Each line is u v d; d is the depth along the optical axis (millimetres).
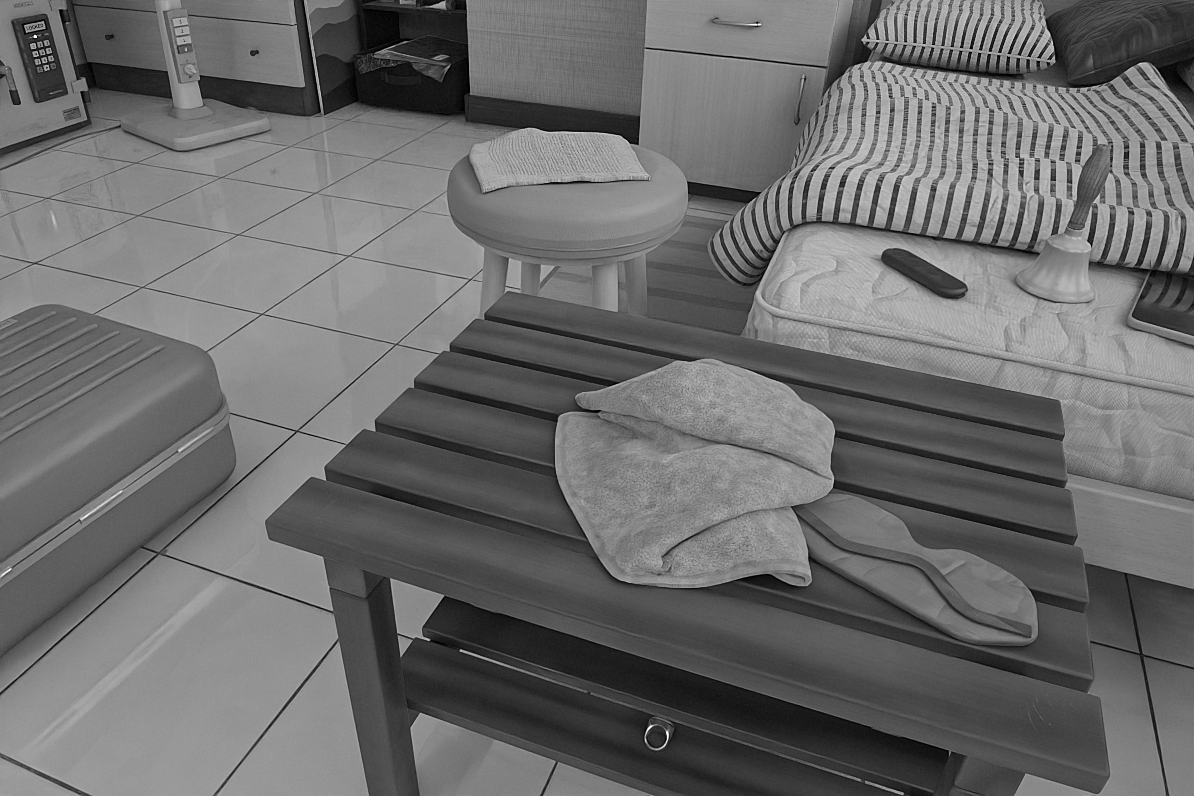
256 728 925
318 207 2175
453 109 2835
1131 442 866
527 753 910
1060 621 573
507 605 586
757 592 596
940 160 1194
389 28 3035
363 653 699
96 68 3047
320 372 1526
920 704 516
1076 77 1735
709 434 668
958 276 983
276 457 1320
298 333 1640
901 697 520
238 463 1306
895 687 526
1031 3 1971
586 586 590
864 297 931
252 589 1093
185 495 1164
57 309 1235
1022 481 698
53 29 2506
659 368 822
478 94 2784
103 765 881
